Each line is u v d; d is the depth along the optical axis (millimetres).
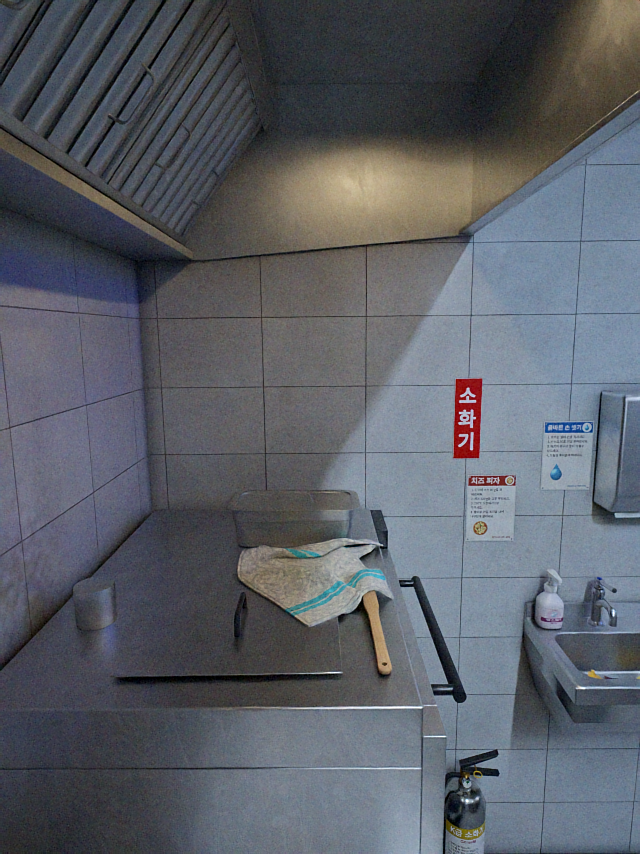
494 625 1725
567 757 1801
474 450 1628
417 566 1693
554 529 1671
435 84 1456
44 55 646
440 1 1102
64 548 1104
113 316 1374
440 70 1390
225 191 1504
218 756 768
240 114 1270
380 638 893
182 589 1096
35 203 876
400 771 771
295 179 1498
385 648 869
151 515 1578
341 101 1464
